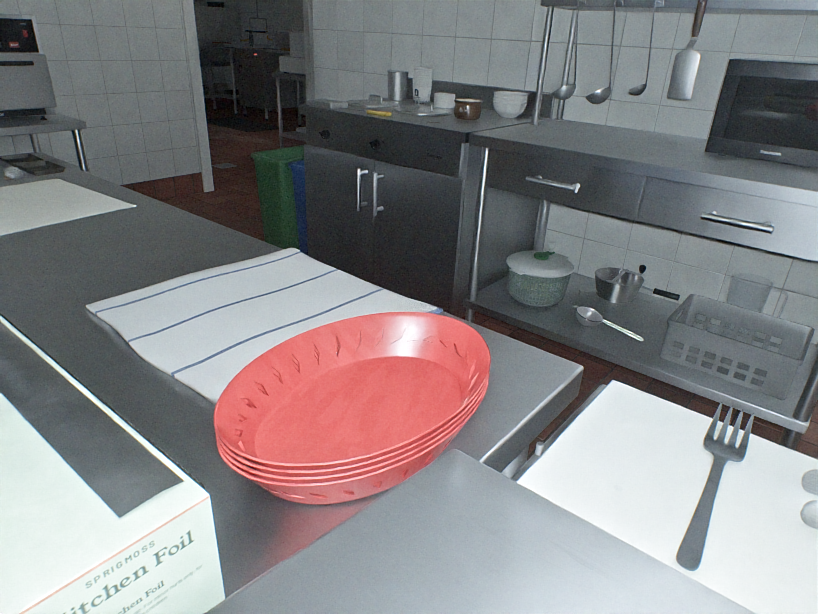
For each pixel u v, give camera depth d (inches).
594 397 22.95
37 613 9.43
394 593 9.66
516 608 9.72
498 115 98.68
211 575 12.46
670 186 66.05
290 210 125.69
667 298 96.97
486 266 97.32
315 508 16.31
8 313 25.96
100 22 141.23
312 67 132.34
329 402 19.68
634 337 81.71
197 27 319.56
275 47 324.42
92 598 10.20
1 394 14.35
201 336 24.55
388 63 118.33
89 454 12.43
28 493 11.44
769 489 17.90
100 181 47.33
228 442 15.20
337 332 21.68
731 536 16.10
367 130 92.04
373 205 93.23
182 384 21.55
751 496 17.58
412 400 20.01
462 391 20.42
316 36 128.61
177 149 167.08
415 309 27.87
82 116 144.68
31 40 110.04
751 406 68.42
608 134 84.52
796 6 64.71
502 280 99.45
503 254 100.90
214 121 302.71
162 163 164.86
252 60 303.66
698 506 16.77
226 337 24.62
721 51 80.92
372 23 117.68
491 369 23.54
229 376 21.92
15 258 31.77
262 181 125.15
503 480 13.13
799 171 65.40
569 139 78.60
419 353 22.54
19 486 11.60
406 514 11.57
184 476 12.07
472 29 103.96
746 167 66.10
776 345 78.01
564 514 12.27
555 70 96.72
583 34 91.98
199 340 24.28
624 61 89.37
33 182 46.07
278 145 252.21
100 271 30.70
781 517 16.85
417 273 95.05
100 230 36.55
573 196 73.98
